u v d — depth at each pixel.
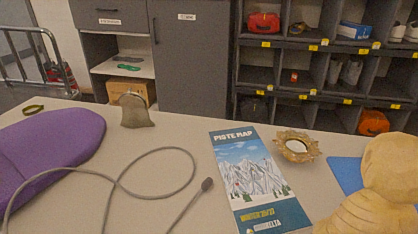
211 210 0.285
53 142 0.360
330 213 0.285
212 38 1.307
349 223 0.163
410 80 1.376
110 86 1.707
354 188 0.316
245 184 0.318
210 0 1.216
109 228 0.261
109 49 1.793
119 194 0.302
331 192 0.313
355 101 1.375
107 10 1.313
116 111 0.481
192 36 1.322
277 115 1.721
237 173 0.335
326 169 0.350
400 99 1.346
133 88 1.694
